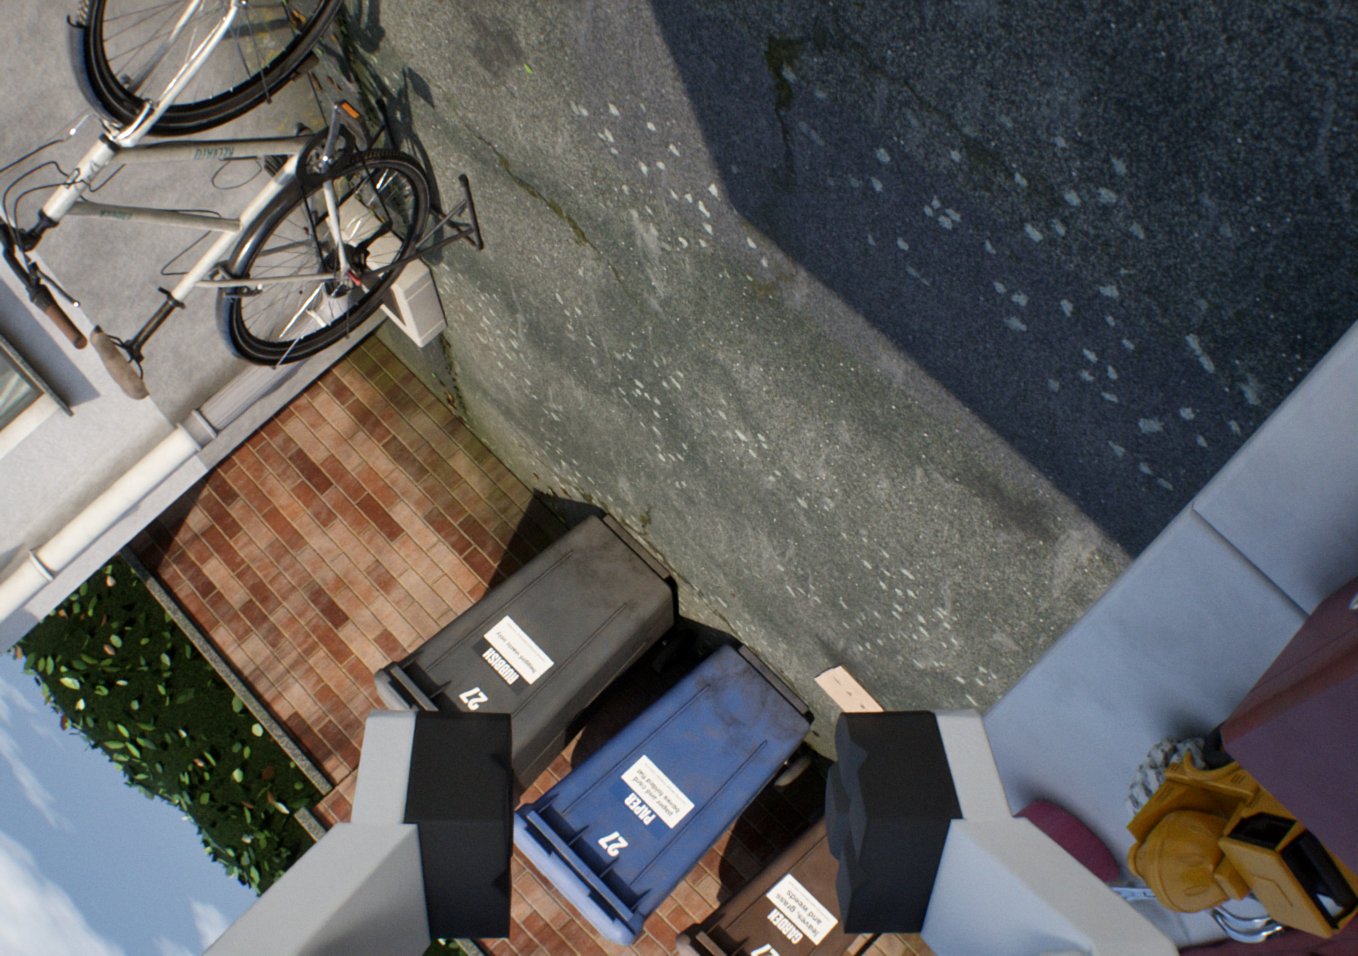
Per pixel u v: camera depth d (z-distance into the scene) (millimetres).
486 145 3350
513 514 5929
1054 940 123
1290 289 1567
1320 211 1441
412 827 128
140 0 3379
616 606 4971
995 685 3281
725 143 2412
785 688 4887
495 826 130
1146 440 2042
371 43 3460
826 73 2013
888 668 3841
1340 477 518
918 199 2068
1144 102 1542
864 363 2612
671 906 5361
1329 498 532
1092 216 1770
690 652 5723
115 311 4190
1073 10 1524
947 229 2065
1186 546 646
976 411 2401
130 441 4740
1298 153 1408
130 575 6363
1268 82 1371
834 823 149
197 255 4318
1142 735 841
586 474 4971
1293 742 508
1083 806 1016
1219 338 1738
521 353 4484
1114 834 1006
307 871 122
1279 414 527
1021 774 1076
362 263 3736
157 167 3884
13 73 3220
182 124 2898
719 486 3857
